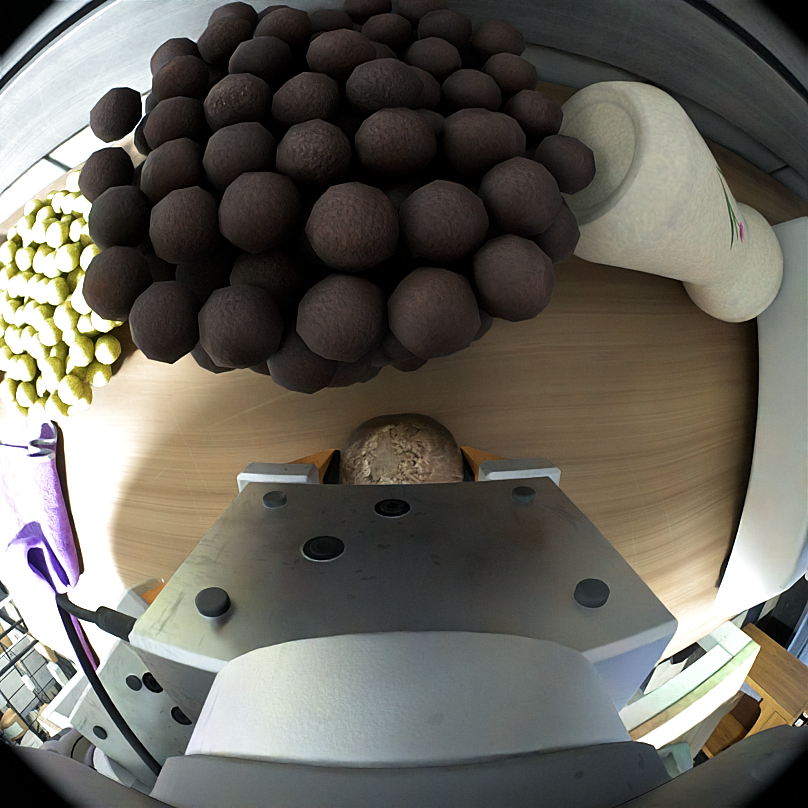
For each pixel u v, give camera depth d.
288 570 0.055
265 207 0.054
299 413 0.149
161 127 0.050
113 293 0.051
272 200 0.054
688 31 0.057
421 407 0.152
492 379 0.153
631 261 0.091
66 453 0.143
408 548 0.064
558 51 0.113
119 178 0.056
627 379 0.156
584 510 0.161
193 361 0.144
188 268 0.067
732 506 0.171
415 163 0.060
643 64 0.096
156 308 0.052
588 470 0.159
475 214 0.057
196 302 0.060
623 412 0.158
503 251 0.058
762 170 0.155
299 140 0.054
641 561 0.168
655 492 0.164
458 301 0.057
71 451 0.143
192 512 0.151
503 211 0.059
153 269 0.066
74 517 0.147
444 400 0.152
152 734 0.054
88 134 0.108
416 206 0.057
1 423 0.136
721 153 0.147
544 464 0.105
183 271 0.067
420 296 0.057
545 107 0.066
